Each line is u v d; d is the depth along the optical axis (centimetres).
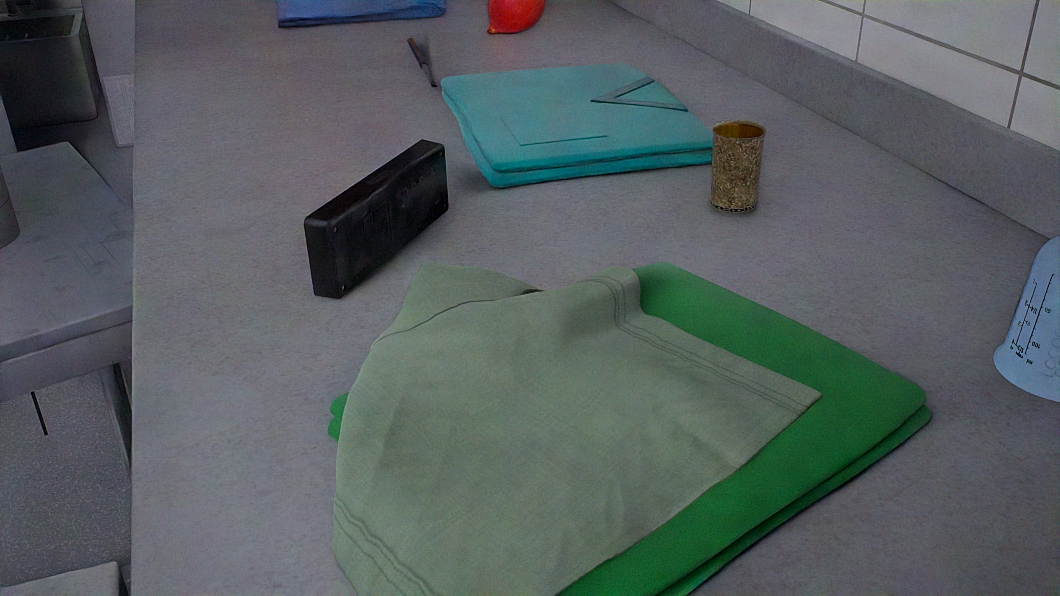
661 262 67.3
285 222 78.2
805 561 45.3
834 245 73.0
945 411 55.0
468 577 41.8
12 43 351.0
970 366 58.8
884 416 51.4
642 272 65.7
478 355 52.3
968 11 79.6
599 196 81.5
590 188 83.0
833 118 95.5
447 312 55.9
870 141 90.8
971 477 50.1
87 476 191.1
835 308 65.0
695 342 57.4
